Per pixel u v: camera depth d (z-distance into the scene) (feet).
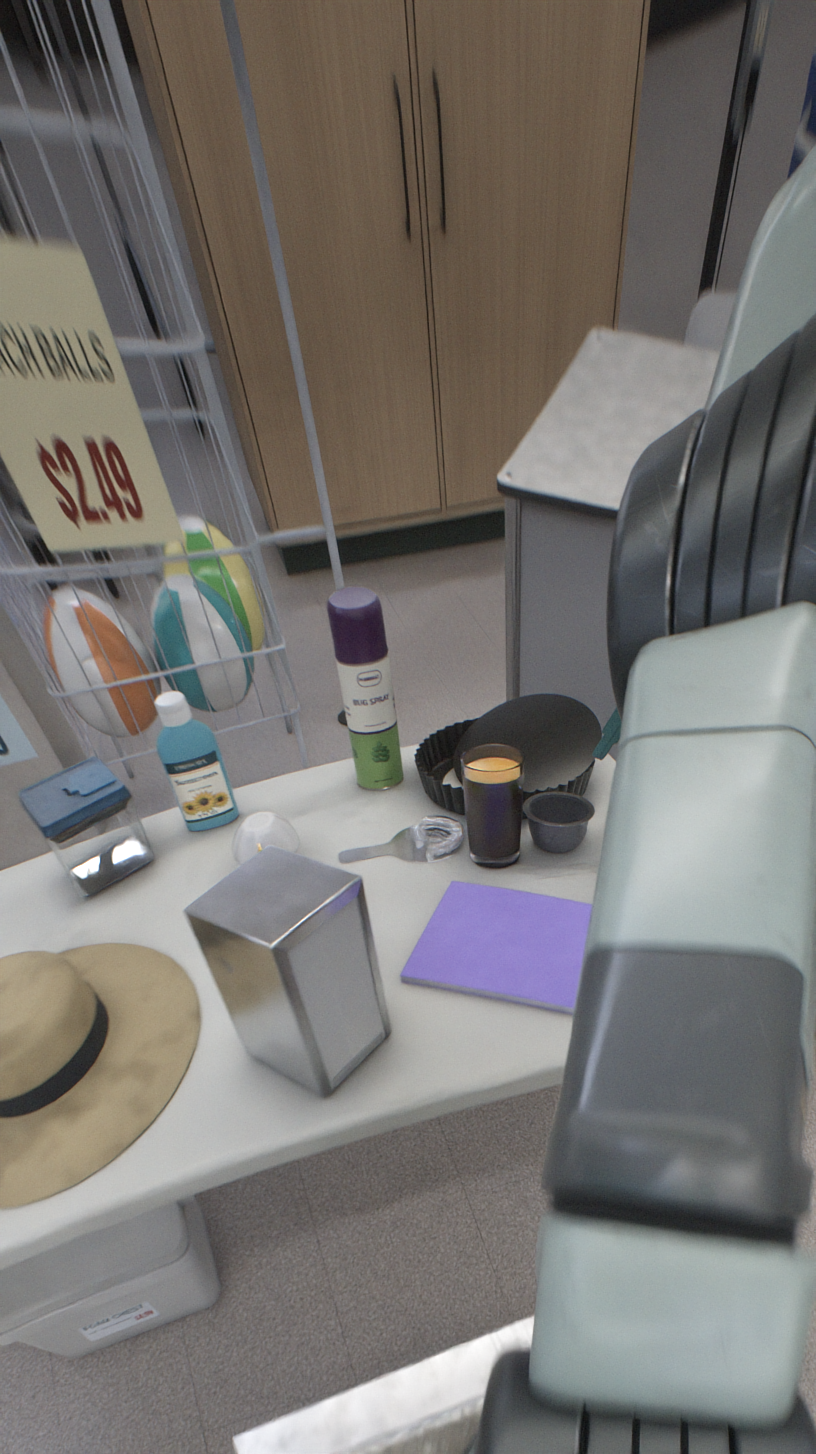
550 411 3.249
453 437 7.795
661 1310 0.707
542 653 3.658
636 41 6.949
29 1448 4.307
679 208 11.279
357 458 7.689
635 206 11.350
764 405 0.597
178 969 2.400
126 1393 4.424
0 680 4.905
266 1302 4.606
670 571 0.646
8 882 2.687
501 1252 4.699
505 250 7.203
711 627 0.652
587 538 3.106
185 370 9.136
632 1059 0.716
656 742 0.686
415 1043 2.272
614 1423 0.764
